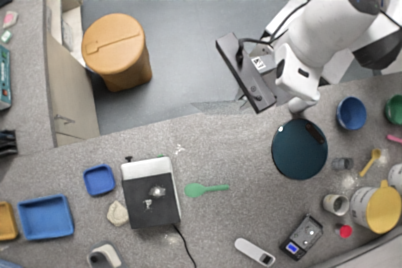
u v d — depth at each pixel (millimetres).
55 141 907
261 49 507
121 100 1812
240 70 409
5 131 826
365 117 873
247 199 894
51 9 1327
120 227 868
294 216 895
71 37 1647
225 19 1899
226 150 907
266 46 494
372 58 411
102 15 1865
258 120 920
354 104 909
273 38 461
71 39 1644
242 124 917
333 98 941
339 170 917
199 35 1878
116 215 859
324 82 1191
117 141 894
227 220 885
